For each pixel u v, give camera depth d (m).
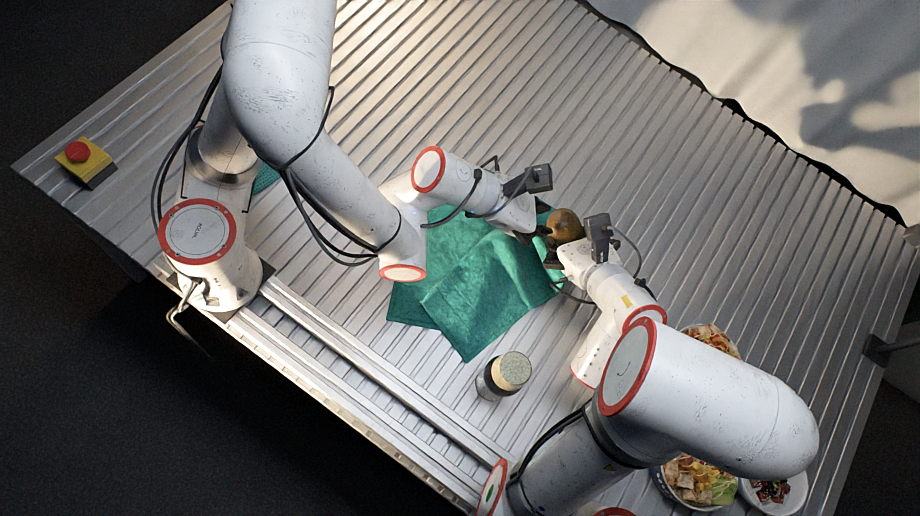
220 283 1.026
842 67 1.378
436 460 1.102
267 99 0.626
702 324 1.276
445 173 0.930
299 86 0.637
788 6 1.331
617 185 1.447
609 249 1.115
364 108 1.385
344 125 1.359
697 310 1.368
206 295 1.070
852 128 1.473
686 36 1.532
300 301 1.157
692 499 1.134
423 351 1.211
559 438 0.786
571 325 1.294
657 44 1.609
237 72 0.628
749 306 1.398
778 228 1.495
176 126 1.279
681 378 0.584
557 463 0.773
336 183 0.738
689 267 1.419
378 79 1.421
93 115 1.251
